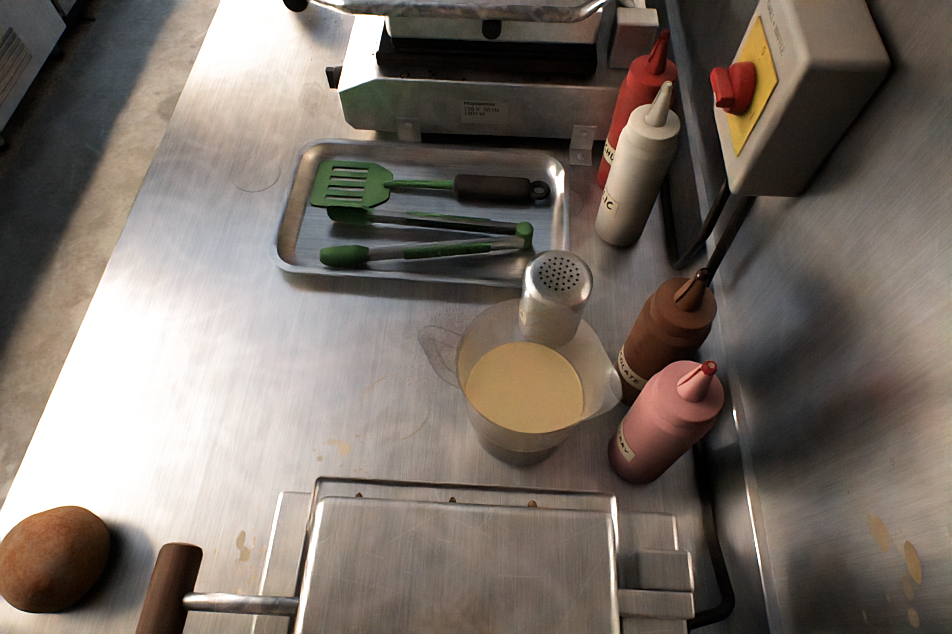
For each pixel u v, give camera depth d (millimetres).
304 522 481
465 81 718
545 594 374
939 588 300
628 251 718
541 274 584
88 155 2000
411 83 722
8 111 1965
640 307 680
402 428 608
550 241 719
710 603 531
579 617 368
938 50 319
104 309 675
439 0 662
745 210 500
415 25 683
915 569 317
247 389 628
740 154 436
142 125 2071
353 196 749
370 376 636
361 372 638
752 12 560
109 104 2121
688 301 469
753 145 415
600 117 752
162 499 572
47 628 518
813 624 409
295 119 825
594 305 681
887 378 346
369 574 379
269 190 762
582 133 769
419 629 364
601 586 376
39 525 509
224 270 702
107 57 2245
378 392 627
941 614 298
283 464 589
